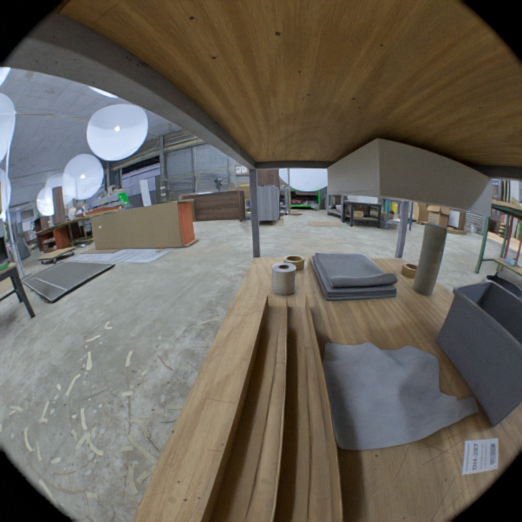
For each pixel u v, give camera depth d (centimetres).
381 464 11.4
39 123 147.5
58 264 170.1
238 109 29.6
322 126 38.6
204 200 467.5
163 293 112.2
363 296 60.0
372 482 8.9
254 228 104.2
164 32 6.6
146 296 107.5
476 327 19.3
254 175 94.1
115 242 234.6
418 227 346.8
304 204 712.4
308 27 7.9
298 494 10.0
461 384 17.3
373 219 316.9
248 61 14.6
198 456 16.3
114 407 33.6
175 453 16.0
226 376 34.2
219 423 23.3
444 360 25.9
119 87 10.1
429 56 5.4
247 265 157.3
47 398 20.5
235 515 6.6
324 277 71.5
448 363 24.5
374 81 15.4
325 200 705.4
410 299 54.6
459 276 102.0
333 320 50.9
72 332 61.2
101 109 291.5
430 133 25.4
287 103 27.5
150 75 12.0
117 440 23.0
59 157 420.0
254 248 108.2
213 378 33.5
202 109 27.5
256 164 91.9
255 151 67.7
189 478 12.0
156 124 554.0
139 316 85.9
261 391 30.3
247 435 21.1
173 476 11.6
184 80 16.7
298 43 10.8
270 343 43.8
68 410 22.7
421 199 34.4
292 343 43.3
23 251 252.8
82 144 441.3
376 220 316.2
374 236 249.1
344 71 15.0
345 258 87.2
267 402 27.7
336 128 38.8
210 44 10.4
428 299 52.0
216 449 18.2
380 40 6.9
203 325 82.7
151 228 218.3
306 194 692.0
